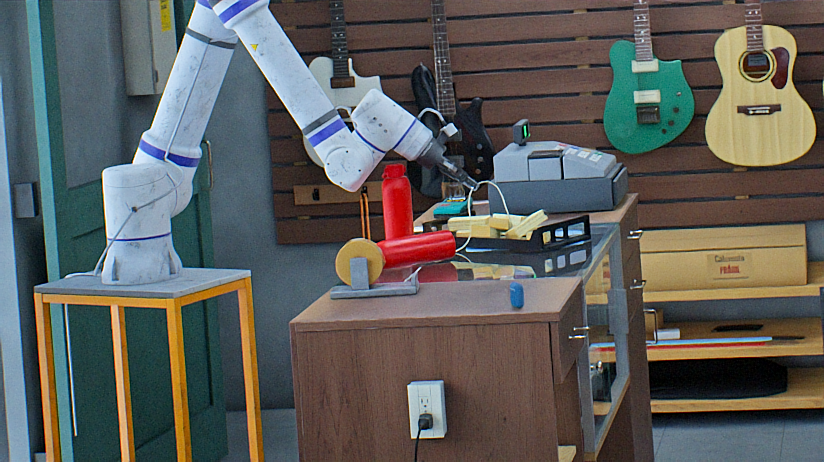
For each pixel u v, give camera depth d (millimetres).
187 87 5923
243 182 8528
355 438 5114
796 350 7774
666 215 8281
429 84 8253
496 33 8326
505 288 5357
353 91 8291
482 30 8332
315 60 8305
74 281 5874
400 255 5714
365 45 8395
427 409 5041
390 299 5314
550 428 5052
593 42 8280
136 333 7287
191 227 7712
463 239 5969
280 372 8552
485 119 8350
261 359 8559
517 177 6512
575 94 8338
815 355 8277
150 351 7375
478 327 5060
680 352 7828
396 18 8373
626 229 6489
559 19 8291
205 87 5932
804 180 8206
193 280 5762
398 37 8376
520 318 5042
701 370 8155
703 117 8251
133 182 5760
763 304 8291
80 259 6957
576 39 8306
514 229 5924
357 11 8391
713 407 7824
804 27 8211
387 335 5090
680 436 7748
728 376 8114
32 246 6941
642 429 6580
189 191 6050
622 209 6494
